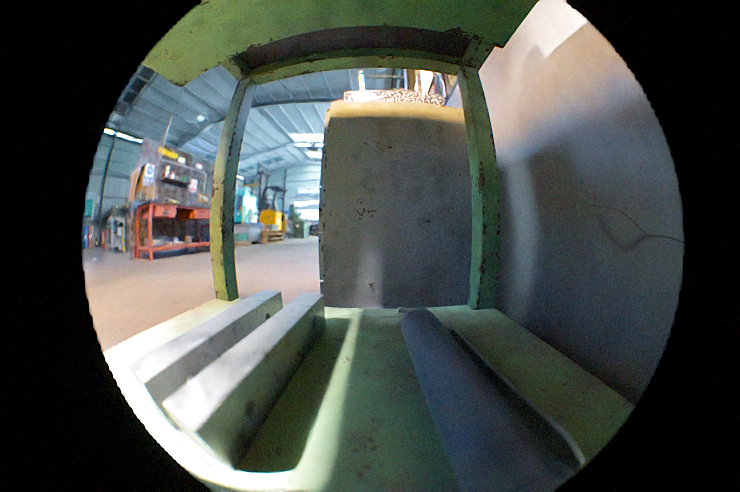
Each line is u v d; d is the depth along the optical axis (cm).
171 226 218.5
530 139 38.1
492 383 15.4
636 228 12.2
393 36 31.1
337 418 13.2
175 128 481.6
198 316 26.8
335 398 15.9
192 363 10.4
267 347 15.2
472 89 36.6
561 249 31.6
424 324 23.2
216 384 8.3
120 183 275.0
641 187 10.0
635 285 11.8
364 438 11.0
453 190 53.9
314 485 5.5
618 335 13.2
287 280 131.3
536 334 36.5
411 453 9.3
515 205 49.1
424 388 14.5
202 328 15.0
